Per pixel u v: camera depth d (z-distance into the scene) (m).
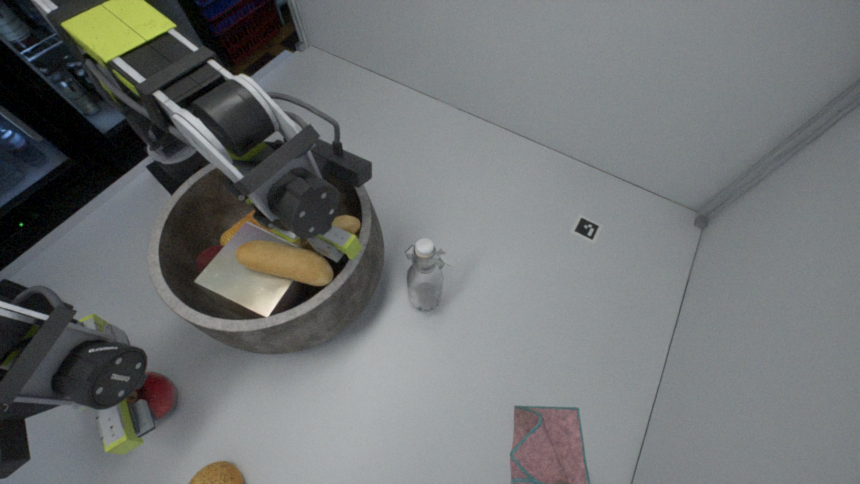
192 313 0.441
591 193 0.764
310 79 0.912
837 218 0.408
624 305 0.648
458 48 0.744
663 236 0.718
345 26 0.859
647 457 0.517
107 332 0.471
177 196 0.521
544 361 0.599
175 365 0.582
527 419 0.547
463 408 0.562
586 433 0.550
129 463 0.518
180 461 0.521
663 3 0.511
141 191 0.740
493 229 0.716
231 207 0.626
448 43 0.747
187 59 0.320
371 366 0.589
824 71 0.477
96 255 0.670
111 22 0.326
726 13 0.484
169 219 0.510
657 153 0.693
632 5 0.532
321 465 0.522
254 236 0.487
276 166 0.314
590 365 0.597
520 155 0.809
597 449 0.540
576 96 0.690
